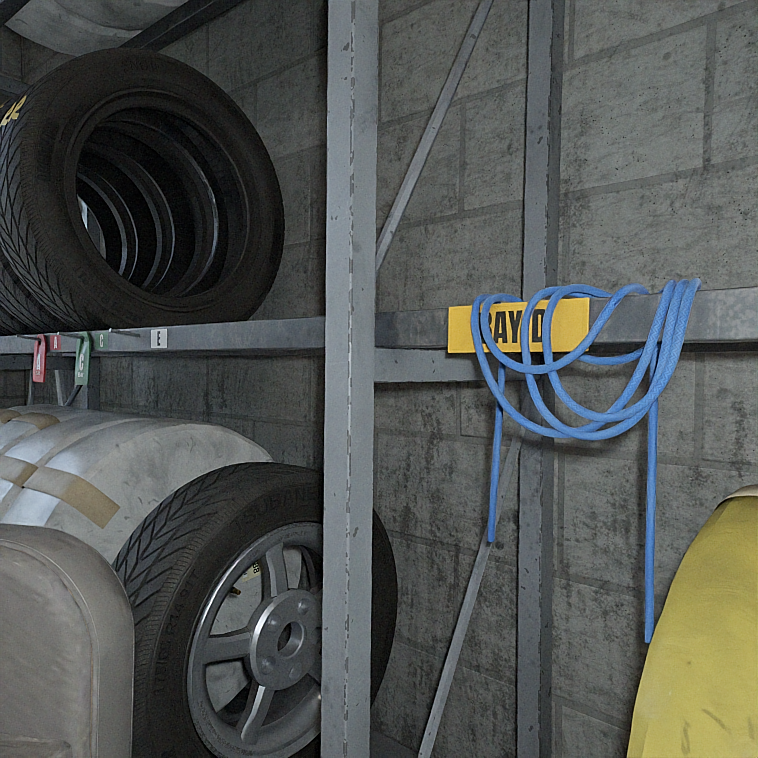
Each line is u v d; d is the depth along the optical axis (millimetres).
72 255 1191
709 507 1017
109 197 1849
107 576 788
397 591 1320
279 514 1081
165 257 1766
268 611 1078
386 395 1461
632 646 1099
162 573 952
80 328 1323
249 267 1487
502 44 1255
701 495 1024
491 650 1282
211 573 987
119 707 771
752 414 976
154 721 924
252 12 1772
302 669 1133
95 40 1694
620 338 559
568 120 1166
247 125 1465
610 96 1116
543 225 1001
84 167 1791
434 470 1370
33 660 724
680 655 484
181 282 1602
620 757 1116
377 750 1420
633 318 551
